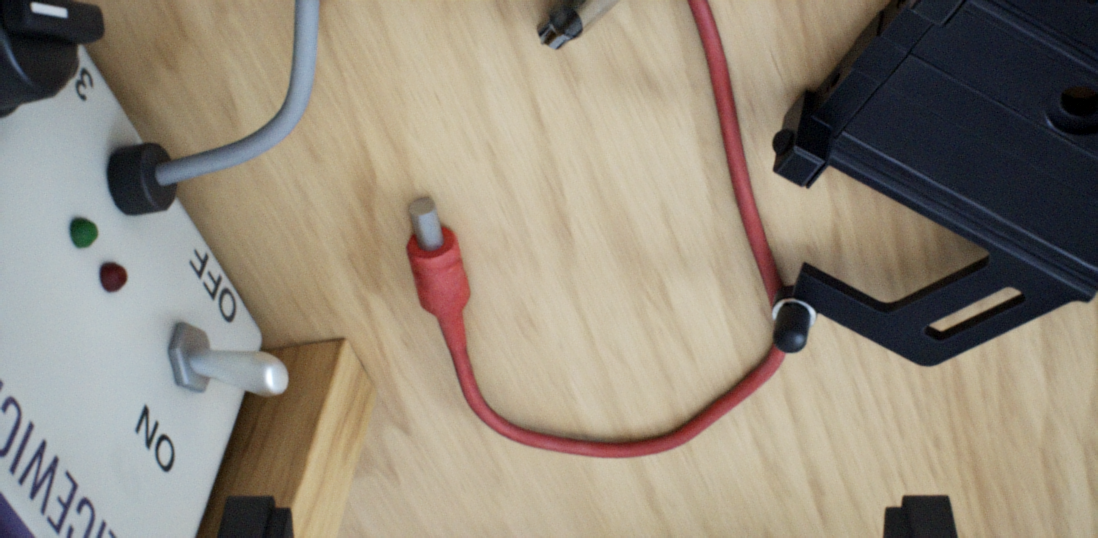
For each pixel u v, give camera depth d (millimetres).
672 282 496
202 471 482
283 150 486
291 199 495
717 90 454
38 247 439
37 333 435
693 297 499
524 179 482
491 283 504
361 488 558
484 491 552
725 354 509
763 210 479
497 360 521
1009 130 441
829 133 447
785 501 540
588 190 482
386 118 476
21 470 423
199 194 498
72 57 430
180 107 481
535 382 524
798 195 475
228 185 495
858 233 480
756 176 473
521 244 495
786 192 475
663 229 486
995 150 445
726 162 471
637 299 501
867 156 451
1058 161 443
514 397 528
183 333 479
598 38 454
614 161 475
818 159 441
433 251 489
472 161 481
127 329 464
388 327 518
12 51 412
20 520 422
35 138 444
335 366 516
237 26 464
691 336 507
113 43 472
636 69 458
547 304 506
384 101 473
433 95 470
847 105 445
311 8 445
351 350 522
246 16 462
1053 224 454
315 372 516
